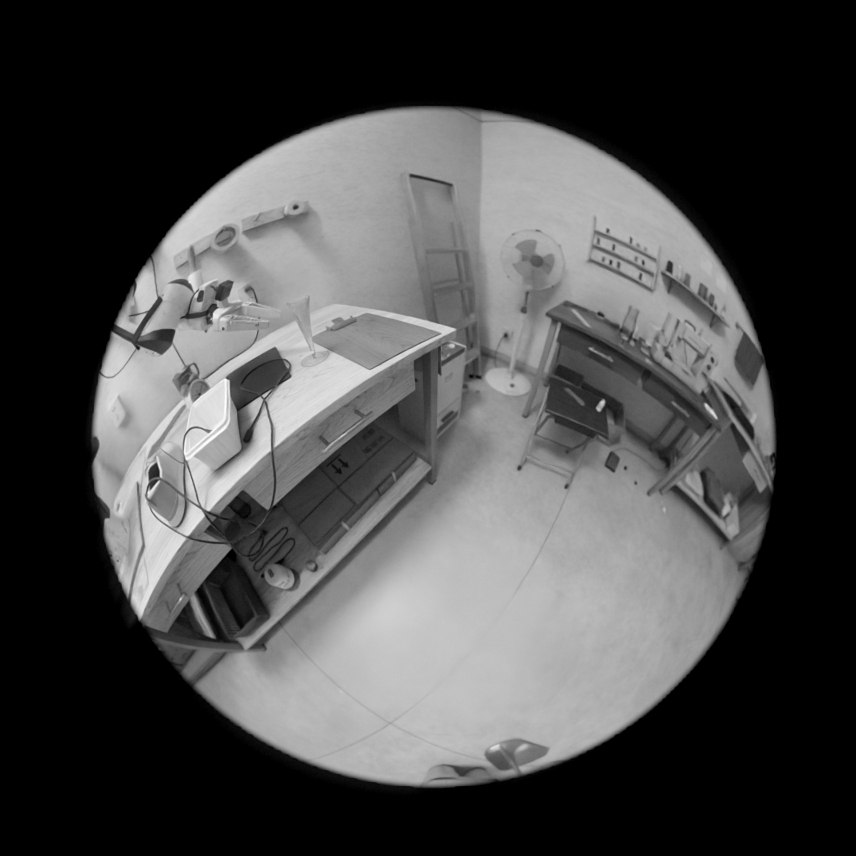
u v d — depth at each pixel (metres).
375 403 0.542
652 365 0.699
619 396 1.379
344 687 0.525
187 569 0.223
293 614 0.726
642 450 1.324
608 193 0.381
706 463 0.917
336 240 0.636
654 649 0.419
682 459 0.779
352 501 0.857
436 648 0.690
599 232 0.680
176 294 0.158
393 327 0.579
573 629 0.678
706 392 0.707
